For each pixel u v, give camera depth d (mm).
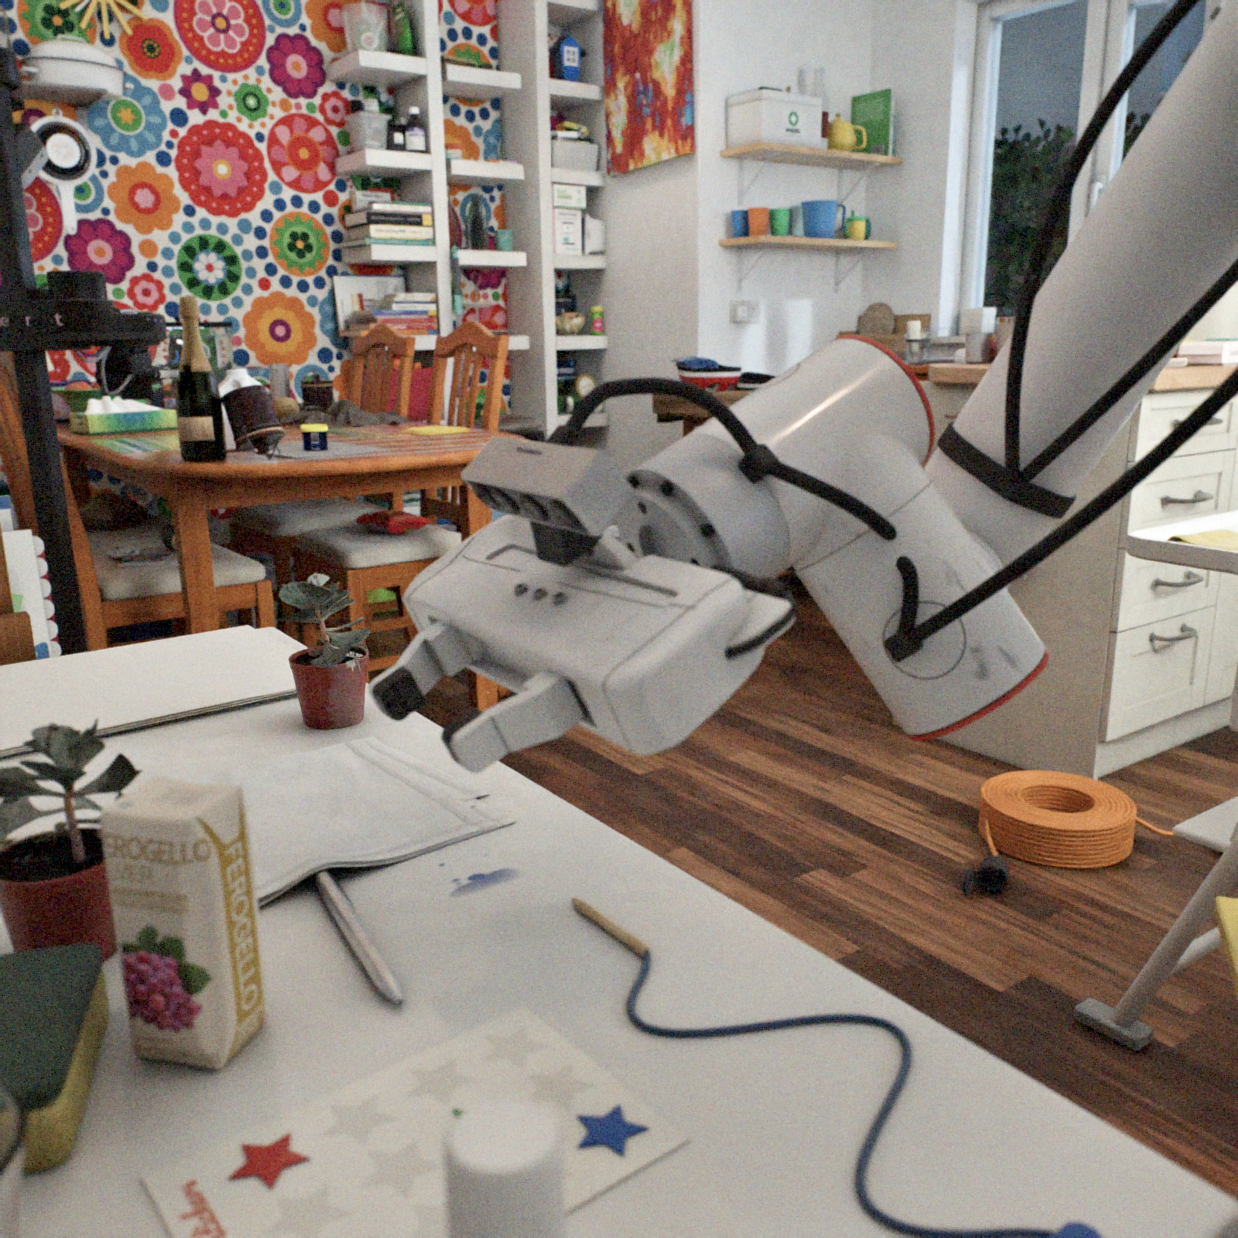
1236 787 2461
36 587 1636
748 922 518
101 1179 365
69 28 3483
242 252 3913
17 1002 407
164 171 3719
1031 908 1961
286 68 3875
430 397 3208
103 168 3614
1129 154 563
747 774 2567
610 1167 366
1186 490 2394
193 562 2380
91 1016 417
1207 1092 1486
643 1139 379
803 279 4320
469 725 427
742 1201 352
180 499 2339
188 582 2382
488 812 638
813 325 4398
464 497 2745
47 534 1864
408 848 592
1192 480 2400
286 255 4002
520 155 4295
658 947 498
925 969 1778
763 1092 403
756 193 4104
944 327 4250
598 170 4411
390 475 2617
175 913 397
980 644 518
